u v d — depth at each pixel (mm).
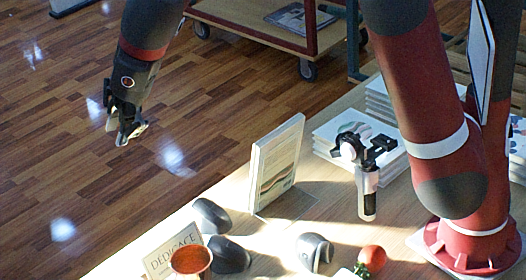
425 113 1086
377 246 1522
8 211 2990
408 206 1691
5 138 3436
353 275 1504
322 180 1797
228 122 3375
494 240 1472
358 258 1522
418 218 1655
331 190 1762
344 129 1860
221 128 3340
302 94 3514
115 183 3078
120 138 1348
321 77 3626
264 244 1632
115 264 1623
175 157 3190
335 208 1708
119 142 1354
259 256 1602
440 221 1541
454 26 3931
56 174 3168
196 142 3268
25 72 3948
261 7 3913
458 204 1191
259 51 3901
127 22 1160
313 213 1701
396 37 1028
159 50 1197
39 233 2861
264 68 3749
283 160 1666
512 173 1725
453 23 3959
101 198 3004
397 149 1771
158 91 3659
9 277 2677
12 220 2941
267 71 3722
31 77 3897
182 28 4208
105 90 1341
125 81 1200
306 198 1747
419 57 1039
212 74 3748
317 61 3758
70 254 2747
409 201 1705
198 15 3879
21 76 3916
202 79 3716
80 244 2788
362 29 3759
